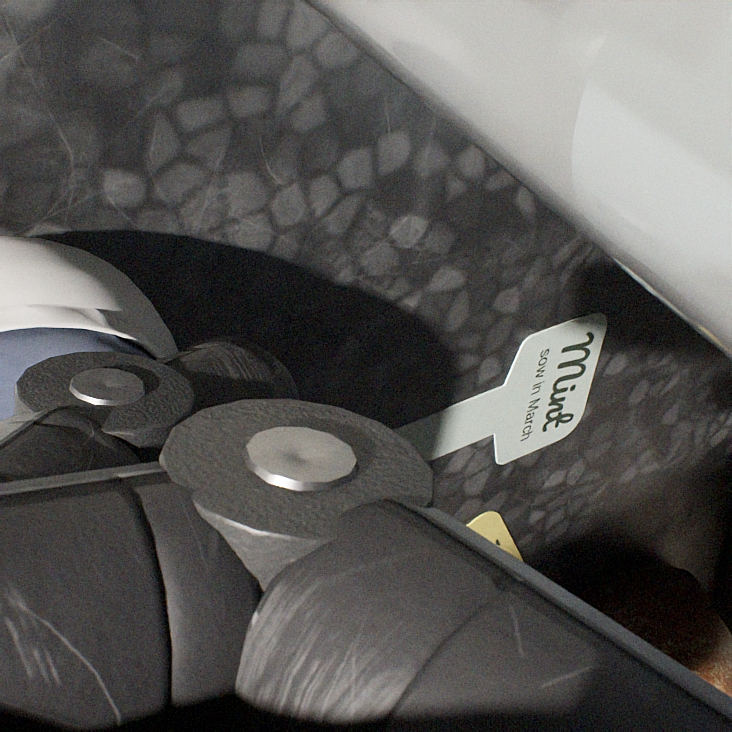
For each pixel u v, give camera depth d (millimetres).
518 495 350
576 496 372
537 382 317
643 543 425
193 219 216
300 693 61
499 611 60
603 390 341
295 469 70
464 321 283
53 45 180
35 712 59
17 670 58
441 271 266
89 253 192
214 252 224
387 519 66
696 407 383
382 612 61
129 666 61
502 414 317
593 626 60
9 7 173
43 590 60
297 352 255
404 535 65
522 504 355
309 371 261
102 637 60
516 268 282
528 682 56
